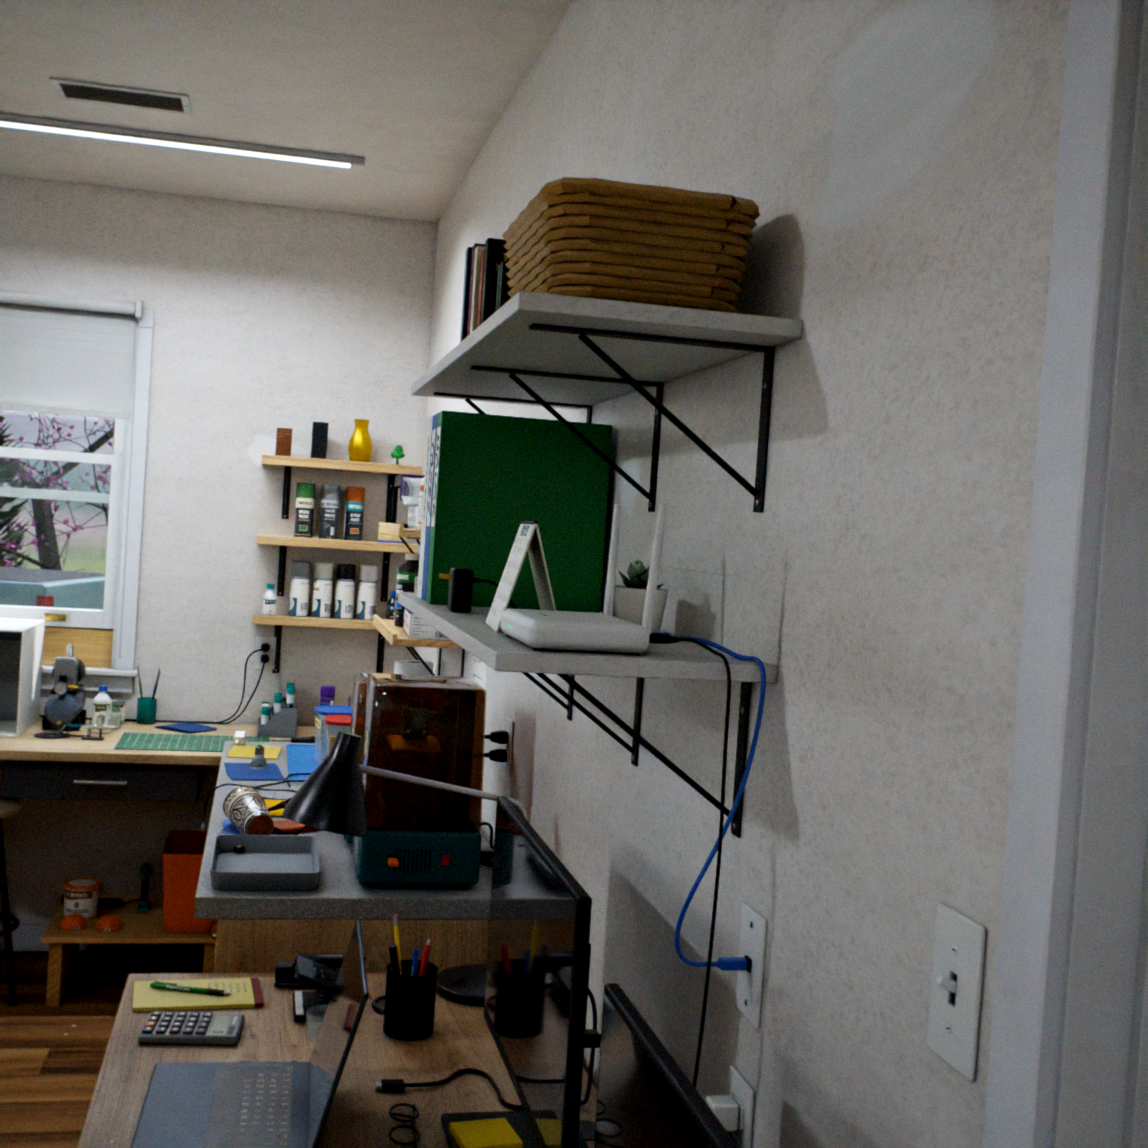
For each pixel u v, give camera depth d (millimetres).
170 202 4686
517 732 2856
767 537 1498
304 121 3730
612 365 1479
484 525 2117
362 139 3870
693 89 1874
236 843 2801
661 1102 1160
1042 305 985
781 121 1530
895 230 1229
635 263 1460
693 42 1887
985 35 1085
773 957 1411
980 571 1048
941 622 1104
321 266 4804
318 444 4730
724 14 1757
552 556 2149
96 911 4384
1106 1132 917
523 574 2138
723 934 1561
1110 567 899
